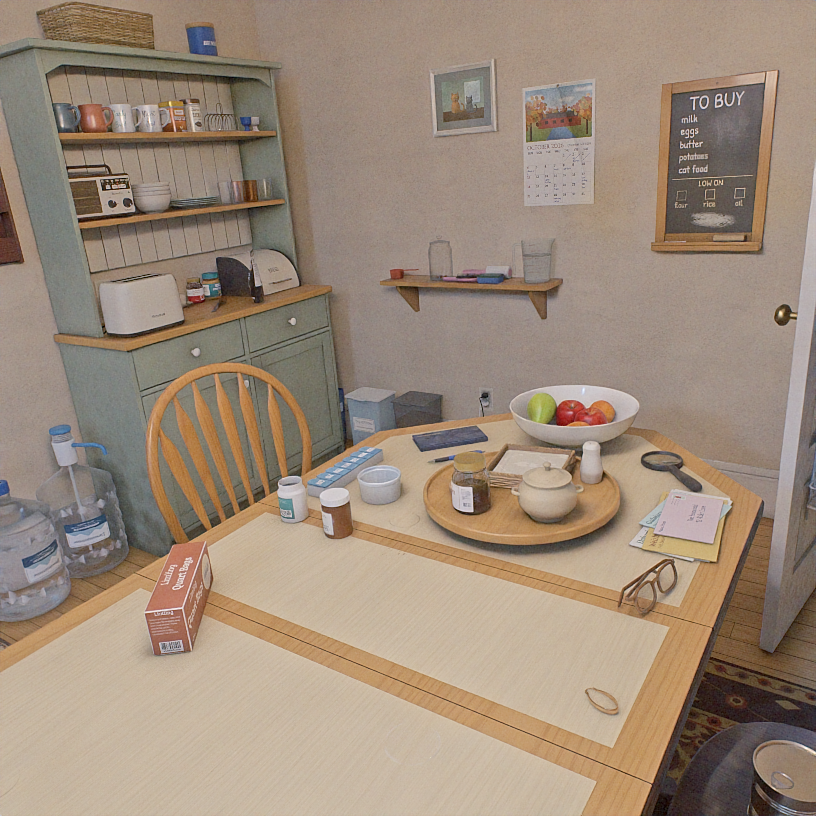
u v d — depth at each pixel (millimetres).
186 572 1072
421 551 1223
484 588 1103
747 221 2407
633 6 2403
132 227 2852
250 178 3281
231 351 2833
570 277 2837
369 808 740
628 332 2776
